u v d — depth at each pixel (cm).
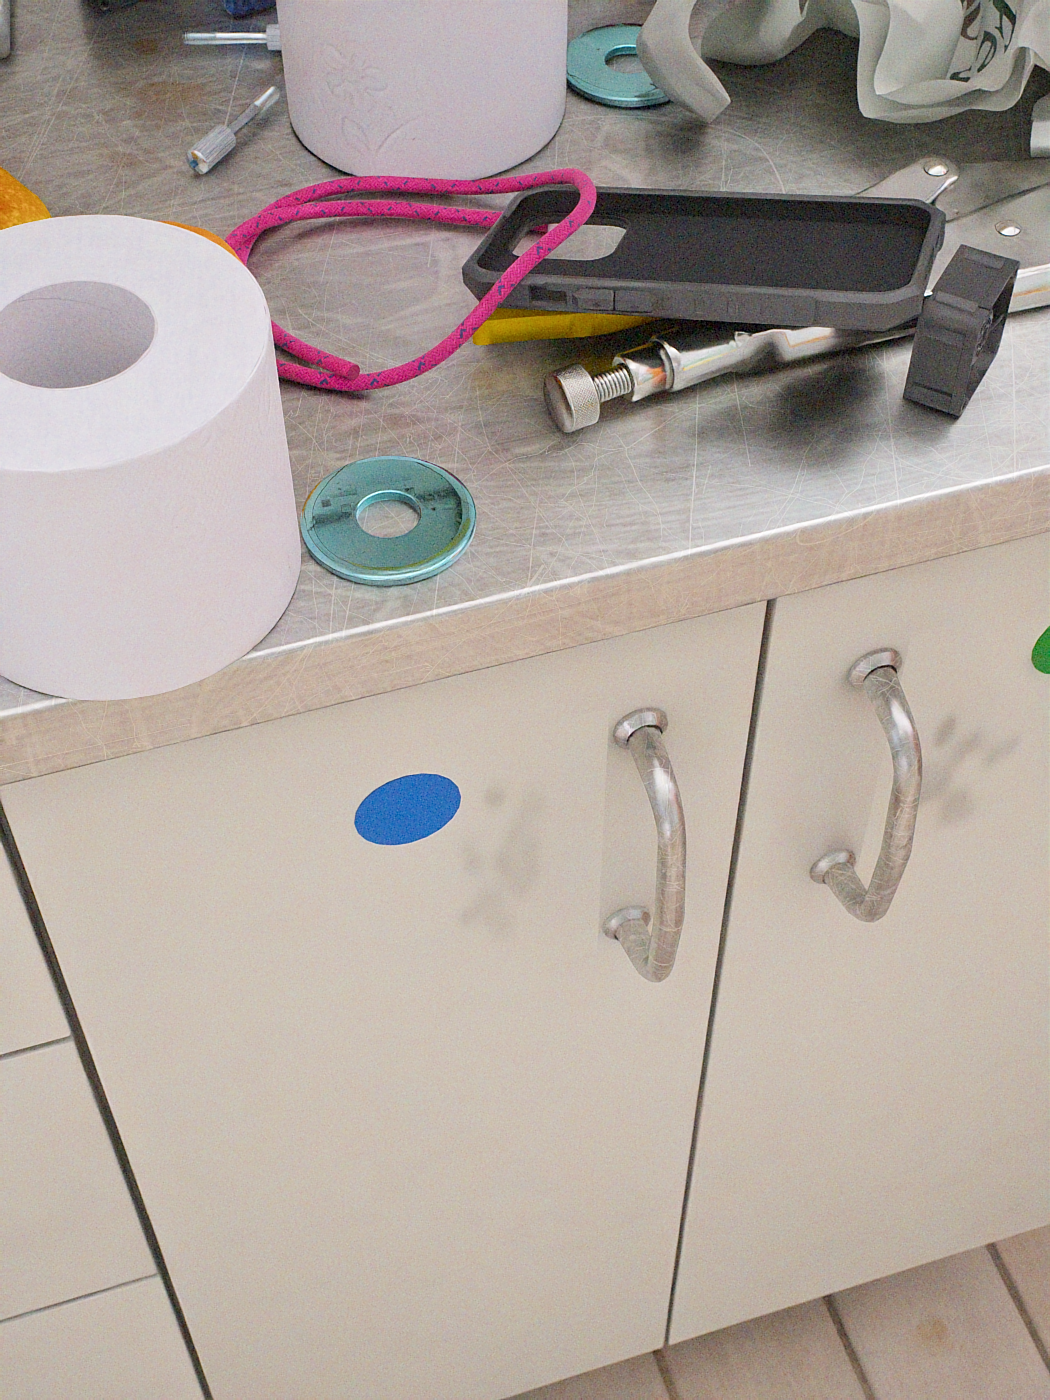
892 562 62.7
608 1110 91.1
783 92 75.7
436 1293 100.9
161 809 63.8
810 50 77.6
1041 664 73.8
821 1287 118.6
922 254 61.1
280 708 58.6
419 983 77.2
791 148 73.2
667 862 68.3
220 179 72.1
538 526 60.1
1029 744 78.0
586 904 76.6
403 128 69.7
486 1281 101.8
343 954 73.8
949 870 83.9
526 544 59.6
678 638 65.6
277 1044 77.3
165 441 49.1
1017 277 65.3
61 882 65.1
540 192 68.2
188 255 54.1
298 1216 89.3
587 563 59.0
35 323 53.8
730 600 61.5
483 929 75.6
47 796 61.5
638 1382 128.0
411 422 63.3
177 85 76.1
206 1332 95.6
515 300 62.7
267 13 79.5
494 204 71.0
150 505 50.2
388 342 65.9
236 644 56.0
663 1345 129.6
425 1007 78.7
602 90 75.0
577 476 61.6
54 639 53.5
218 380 50.6
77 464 48.6
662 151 73.1
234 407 50.3
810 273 62.8
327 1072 80.2
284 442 55.0
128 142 73.6
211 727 58.3
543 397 64.0
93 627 53.0
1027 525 63.5
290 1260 92.5
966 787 79.0
